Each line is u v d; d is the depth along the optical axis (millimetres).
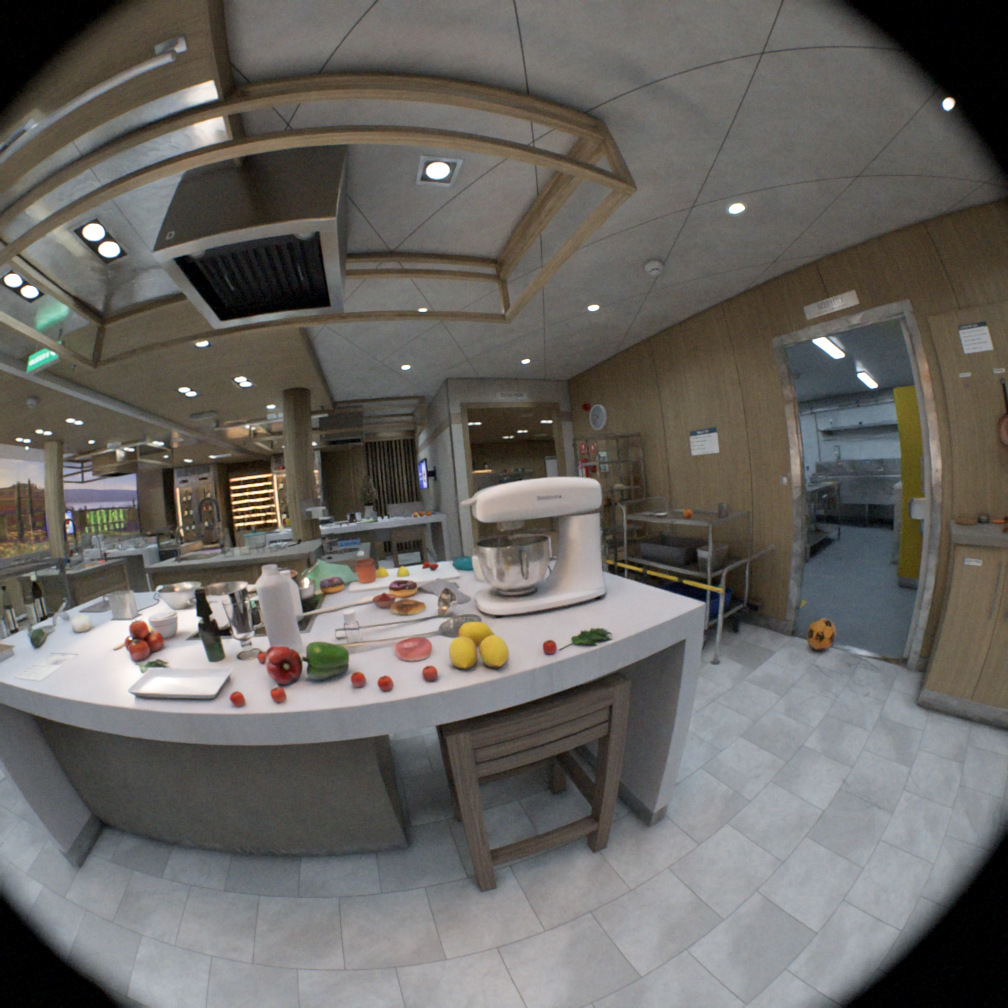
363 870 722
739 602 2147
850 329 1152
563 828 757
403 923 516
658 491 3140
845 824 383
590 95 590
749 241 1251
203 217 612
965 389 481
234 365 2244
